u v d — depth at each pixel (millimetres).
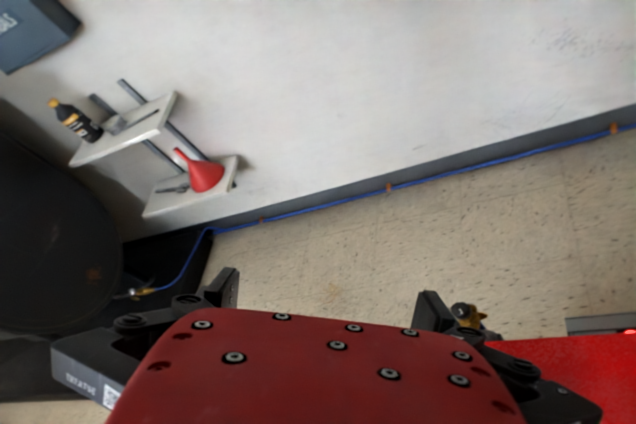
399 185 1768
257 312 157
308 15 1261
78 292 1746
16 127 1794
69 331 2428
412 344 141
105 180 2016
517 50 1281
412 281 1548
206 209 2113
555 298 1288
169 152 1806
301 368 115
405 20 1242
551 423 136
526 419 137
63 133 1789
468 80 1376
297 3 1237
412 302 1504
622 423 351
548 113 1447
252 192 1960
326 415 96
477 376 127
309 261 1847
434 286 1496
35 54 1391
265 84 1471
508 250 1437
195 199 1722
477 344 170
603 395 366
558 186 1474
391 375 116
